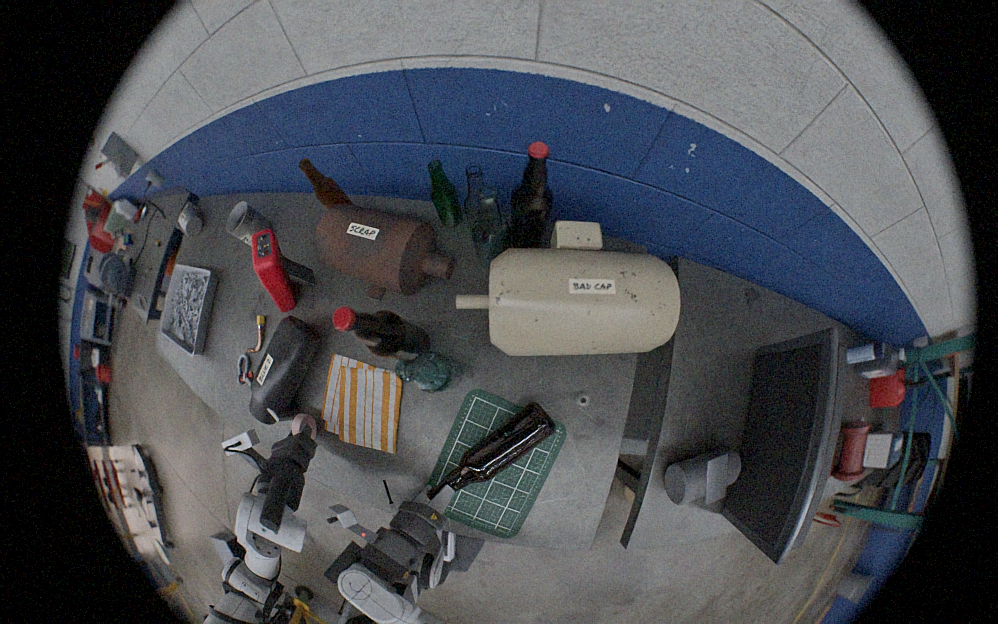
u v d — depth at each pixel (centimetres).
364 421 52.9
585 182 52.8
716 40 16.9
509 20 22.5
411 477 51.1
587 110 35.5
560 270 41.9
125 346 111.9
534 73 30.7
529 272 41.5
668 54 22.0
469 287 60.7
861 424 43.4
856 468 37.2
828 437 26.1
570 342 43.3
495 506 50.2
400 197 70.7
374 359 56.4
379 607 21.2
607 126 37.6
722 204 45.3
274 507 23.9
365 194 70.7
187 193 65.3
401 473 51.1
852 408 55.5
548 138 43.3
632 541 48.5
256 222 56.2
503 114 39.6
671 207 52.3
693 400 56.7
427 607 101.8
